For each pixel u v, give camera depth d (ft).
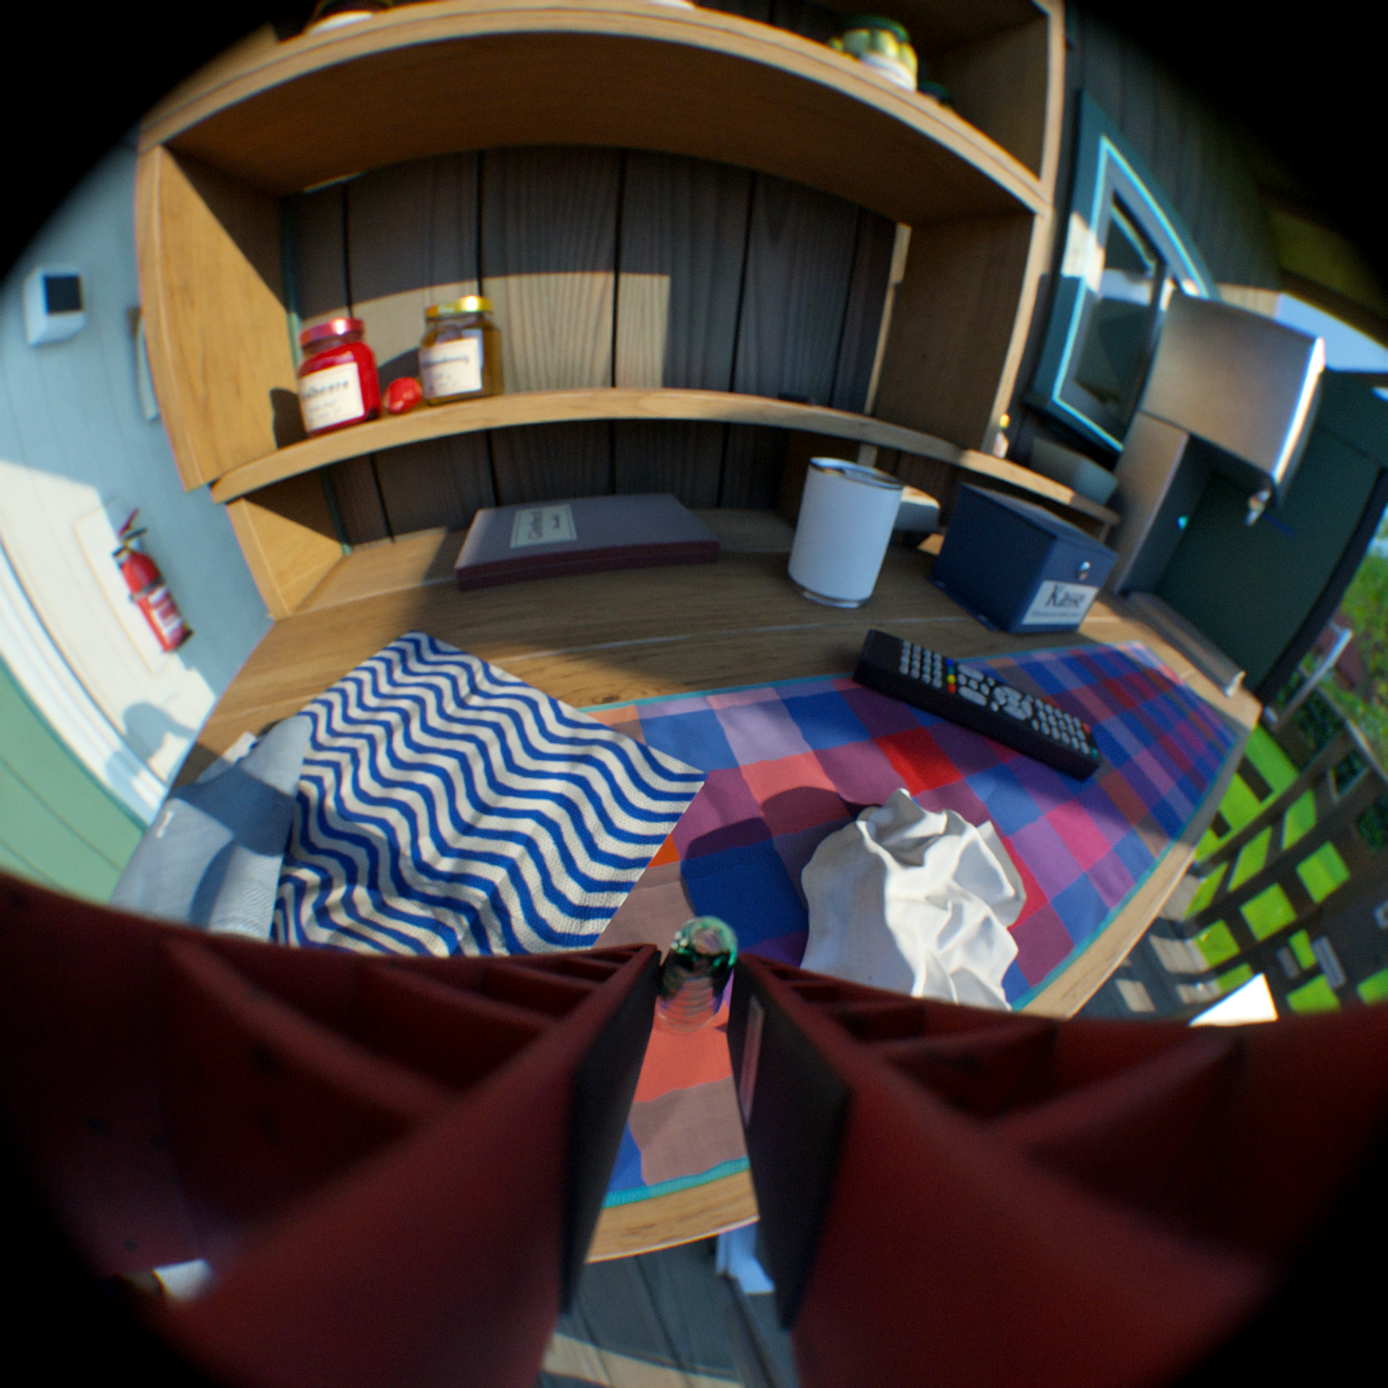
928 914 0.435
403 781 0.590
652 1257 1.395
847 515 0.929
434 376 0.827
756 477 1.687
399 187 0.458
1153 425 1.223
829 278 1.069
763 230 0.898
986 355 0.901
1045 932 0.475
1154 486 1.380
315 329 0.520
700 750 0.699
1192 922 2.710
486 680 0.782
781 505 1.706
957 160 0.365
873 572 1.055
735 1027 0.218
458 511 1.412
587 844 0.555
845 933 0.453
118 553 1.282
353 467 1.117
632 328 1.114
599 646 0.897
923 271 0.931
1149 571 1.838
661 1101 0.339
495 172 0.541
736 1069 0.186
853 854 0.488
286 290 0.523
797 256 0.990
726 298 1.093
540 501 1.504
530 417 0.832
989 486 1.981
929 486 1.907
